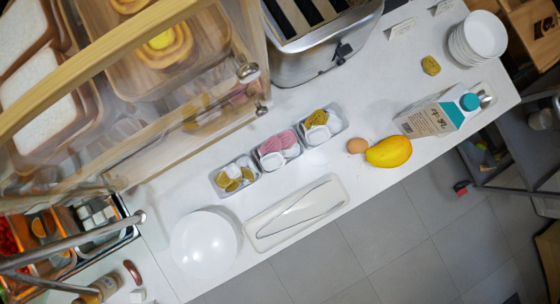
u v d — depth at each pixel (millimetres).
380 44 708
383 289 1530
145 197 694
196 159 697
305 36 515
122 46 177
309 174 696
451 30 710
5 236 723
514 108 1050
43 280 338
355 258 1537
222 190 651
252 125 700
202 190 694
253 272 1534
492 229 1542
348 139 699
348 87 704
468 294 1528
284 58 528
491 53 635
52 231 730
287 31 565
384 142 650
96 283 601
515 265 1533
